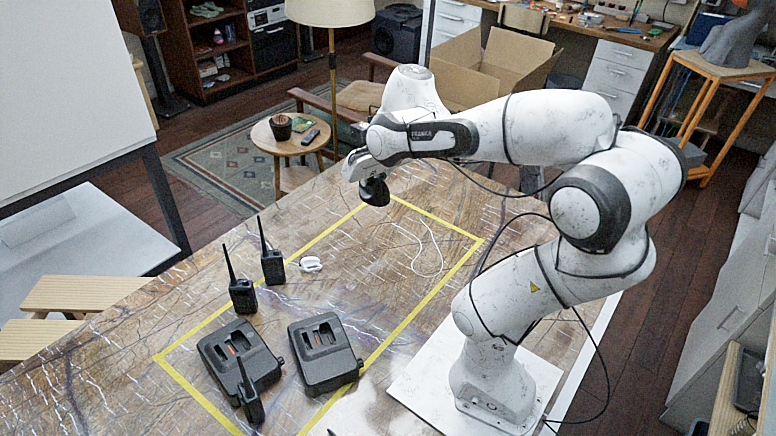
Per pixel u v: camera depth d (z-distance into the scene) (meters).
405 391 1.063
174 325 1.178
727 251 2.635
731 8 3.131
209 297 1.251
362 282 1.318
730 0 3.113
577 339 1.206
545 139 0.611
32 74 1.343
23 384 1.040
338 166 1.752
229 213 2.674
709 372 1.594
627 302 2.310
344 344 1.090
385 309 1.249
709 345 1.649
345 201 1.594
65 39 1.372
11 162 1.396
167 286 1.273
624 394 1.927
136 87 1.608
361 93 2.681
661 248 2.628
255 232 1.454
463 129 0.684
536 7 3.478
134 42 3.394
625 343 2.122
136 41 3.403
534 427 1.013
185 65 3.436
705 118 3.341
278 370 1.049
